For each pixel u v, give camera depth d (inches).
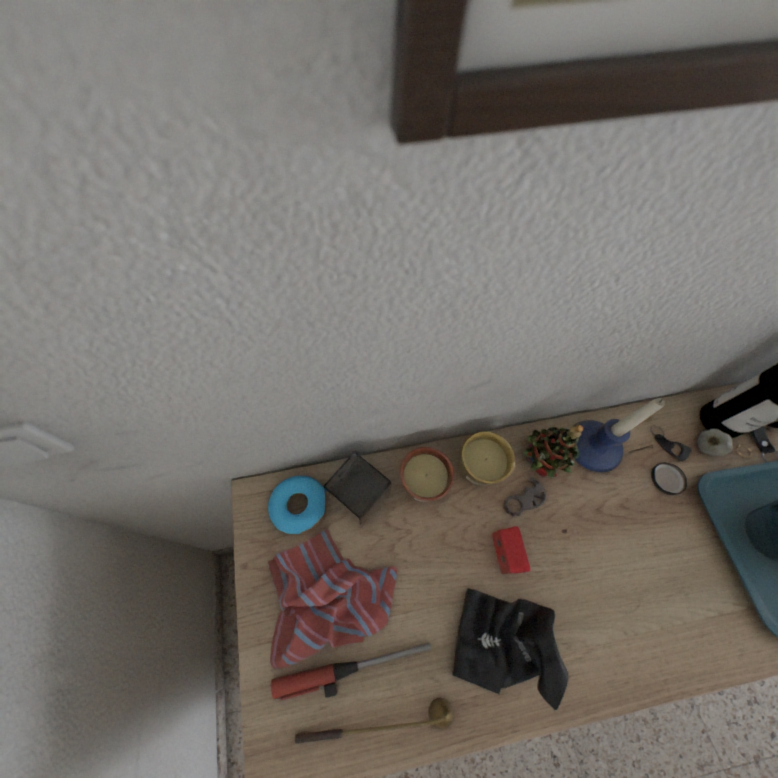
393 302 15.00
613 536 27.57
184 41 7.23
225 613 55.19
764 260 17.39
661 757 48.15
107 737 29.71
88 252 10.65
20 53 6.95
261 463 27.96
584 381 26.03
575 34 8.05
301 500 28.84
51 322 12.58
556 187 11.74
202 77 7.75
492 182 11.15
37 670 24.81
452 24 7.04
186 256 11.36
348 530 27.93
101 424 18.85
